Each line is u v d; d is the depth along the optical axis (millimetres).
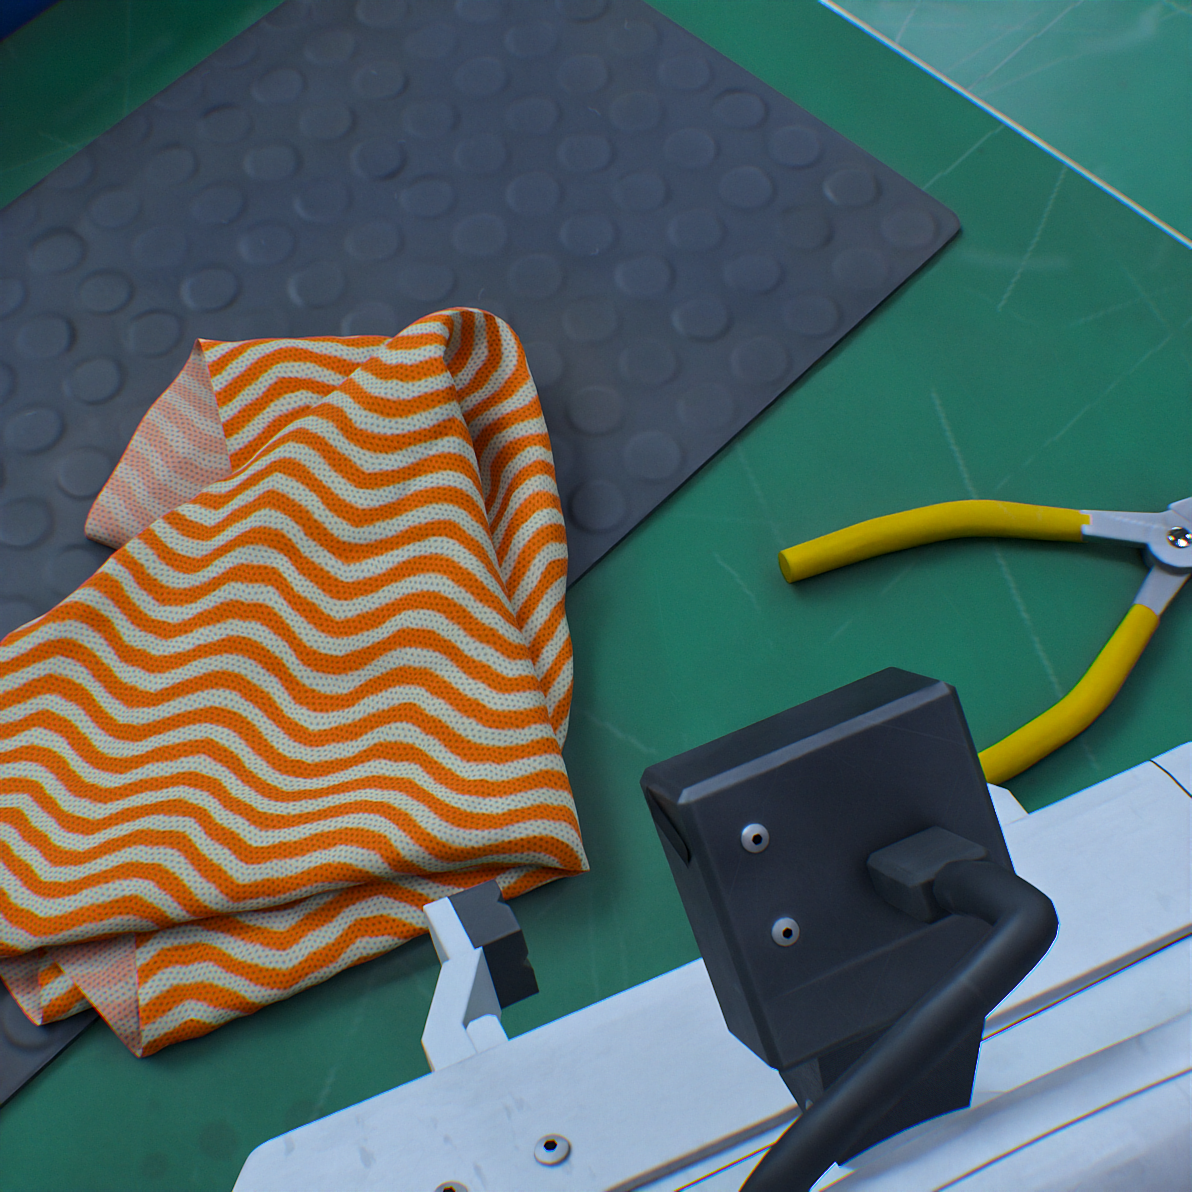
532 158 814
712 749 323
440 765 670
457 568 691
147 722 686
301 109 827
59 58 846
